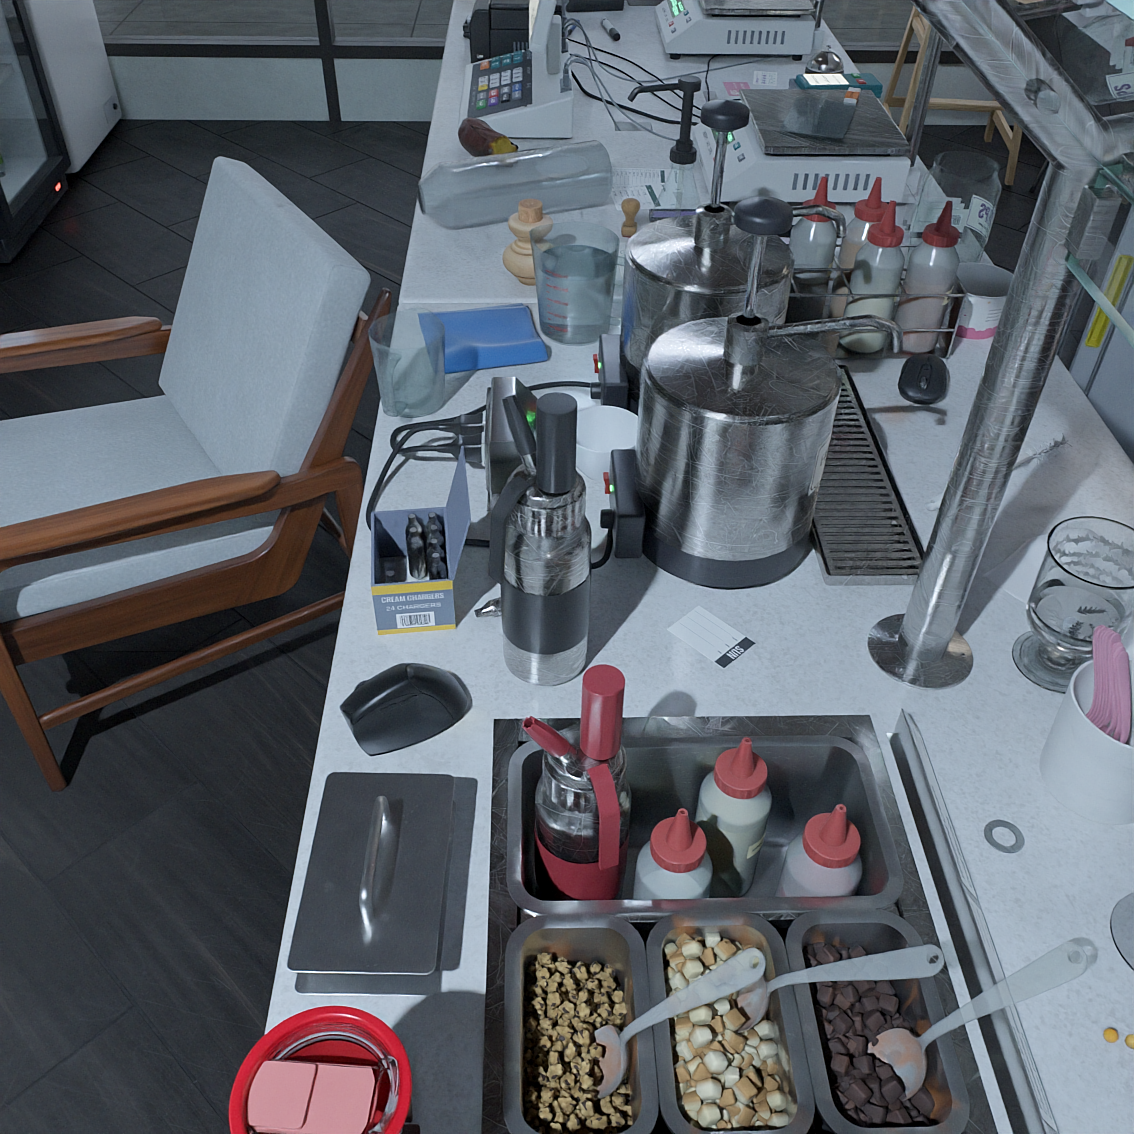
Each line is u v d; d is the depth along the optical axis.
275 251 1.870
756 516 1.059
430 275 1.650
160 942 1.769
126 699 2.155
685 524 1.082
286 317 1.843
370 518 1.202
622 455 1.180
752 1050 0.797
